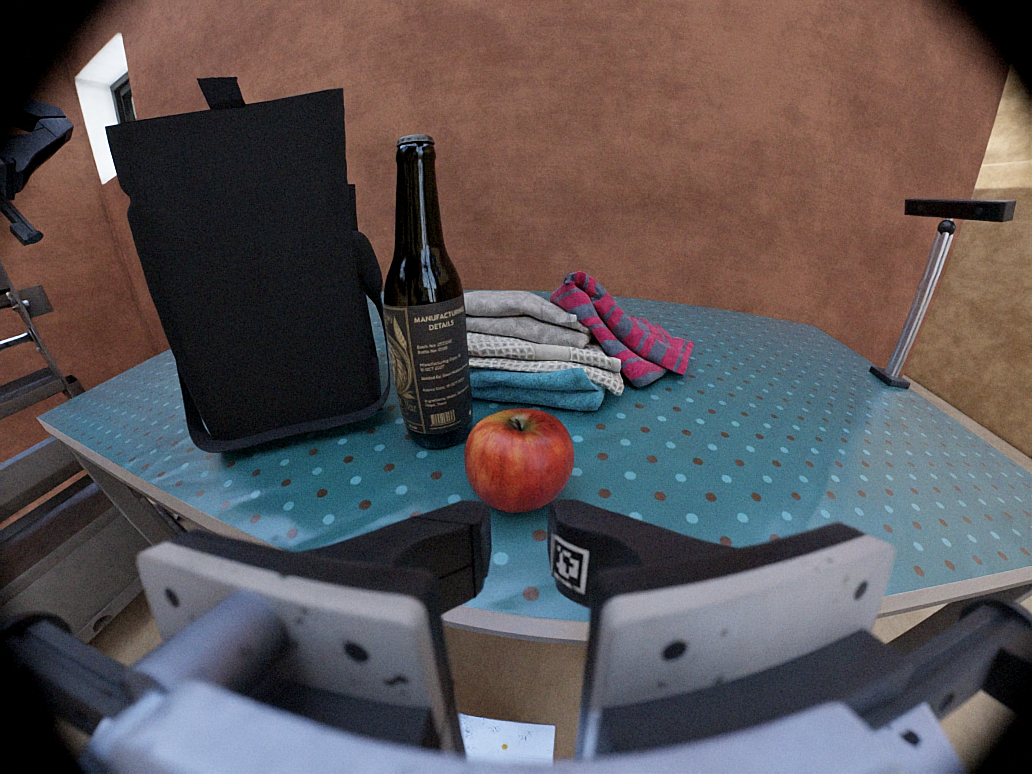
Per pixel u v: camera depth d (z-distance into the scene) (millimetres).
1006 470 183
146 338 1363
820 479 218
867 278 777
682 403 329
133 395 328
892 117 505
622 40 591
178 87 666
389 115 767
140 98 671
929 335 1929
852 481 210
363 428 285
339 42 631
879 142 556
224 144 147
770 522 188
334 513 197
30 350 714
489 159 828
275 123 158
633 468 246
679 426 293
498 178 856
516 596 157
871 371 424
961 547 129
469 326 351
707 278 914
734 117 649
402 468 242
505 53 649
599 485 231
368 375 290
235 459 232
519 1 558
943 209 254
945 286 1708
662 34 562
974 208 209
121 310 1170
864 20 393
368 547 58
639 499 218
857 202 670
